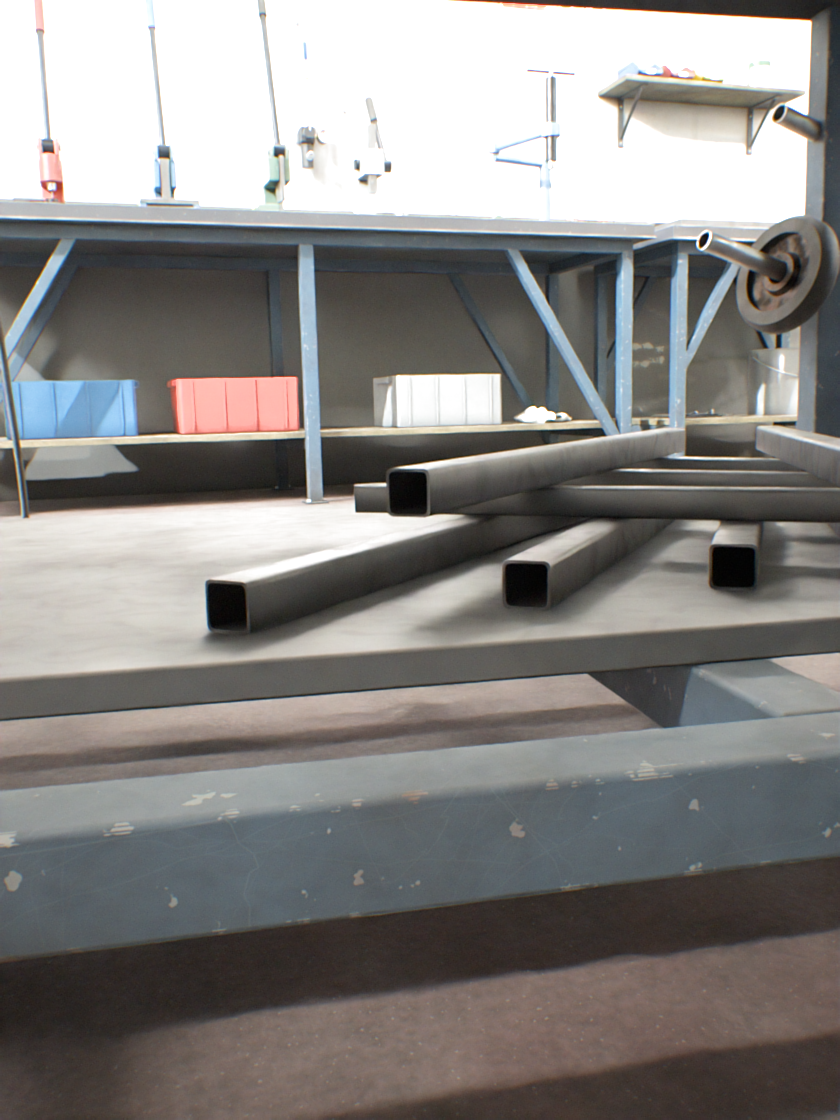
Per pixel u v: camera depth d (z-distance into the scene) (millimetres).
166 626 478
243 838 303
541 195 3768
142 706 405
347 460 3782
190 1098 440
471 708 990
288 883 308
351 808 309
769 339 4168
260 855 305
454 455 3913
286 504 3085
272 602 467
